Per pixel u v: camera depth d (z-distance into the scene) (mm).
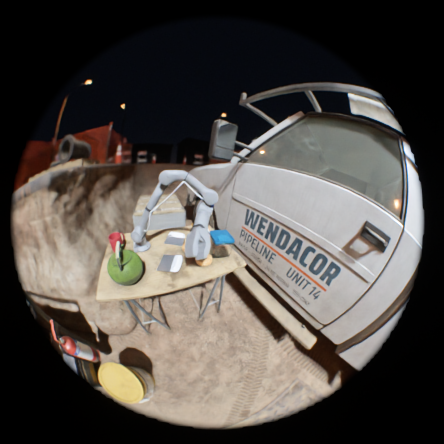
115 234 527
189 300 1074
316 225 501
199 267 569
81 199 653
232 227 1172
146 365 322
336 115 268
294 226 621
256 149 858
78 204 596
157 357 435
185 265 564
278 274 739
